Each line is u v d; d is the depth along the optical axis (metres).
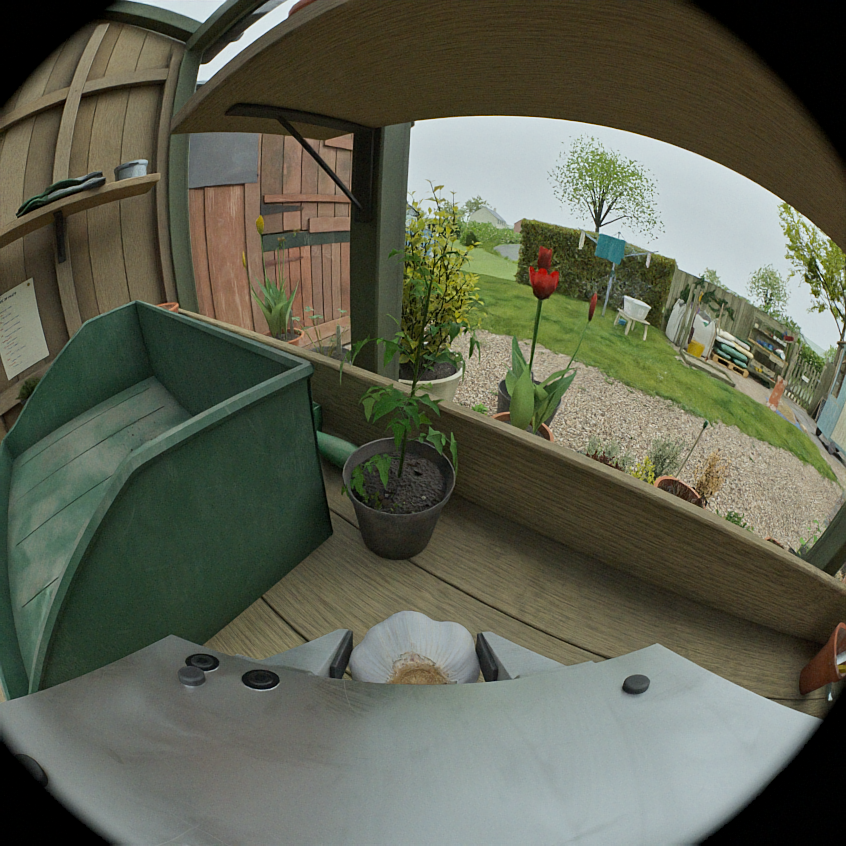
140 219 0.516
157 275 0.638
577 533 0.268
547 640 0.206
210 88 0.096
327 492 0.338
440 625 0.108
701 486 1.222
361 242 0.319
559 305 5.491
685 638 0.176
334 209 2.220
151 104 0.323
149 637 0.136
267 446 0.189
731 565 0.168
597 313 5.510
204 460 0.152
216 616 0.189
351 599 0.239
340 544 0.285
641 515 0.220
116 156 0.351
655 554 0.222
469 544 0.291
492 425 0.280
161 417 0.425
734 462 1.758
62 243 0.341
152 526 0.131
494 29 0.057
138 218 0.510
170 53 0.227
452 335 0.158
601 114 0.116
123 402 0.457
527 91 0.118
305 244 2.158
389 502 0.234
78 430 0.376
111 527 0.109
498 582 0.256
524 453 0.268
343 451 0.334
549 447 0.257
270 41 0.064
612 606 0.224
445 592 0.249
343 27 0.061
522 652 0.088
